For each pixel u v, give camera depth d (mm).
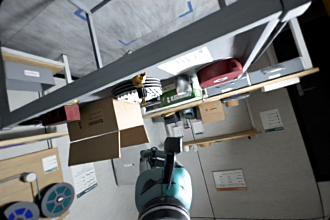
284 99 1813
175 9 1288
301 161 1761
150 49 227
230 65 355
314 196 1718
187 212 153
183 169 199
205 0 1271
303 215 1759
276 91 1843
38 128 1551
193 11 1371
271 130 1867
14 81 1361
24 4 916
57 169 1571
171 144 153
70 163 469
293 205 1797
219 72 357
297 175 1778
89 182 1904
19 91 1485
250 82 1305
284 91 1812
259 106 1915
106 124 447
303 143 1751
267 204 1901
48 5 967
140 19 1302
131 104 532
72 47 1452
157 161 251
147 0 1121
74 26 1196
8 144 962
